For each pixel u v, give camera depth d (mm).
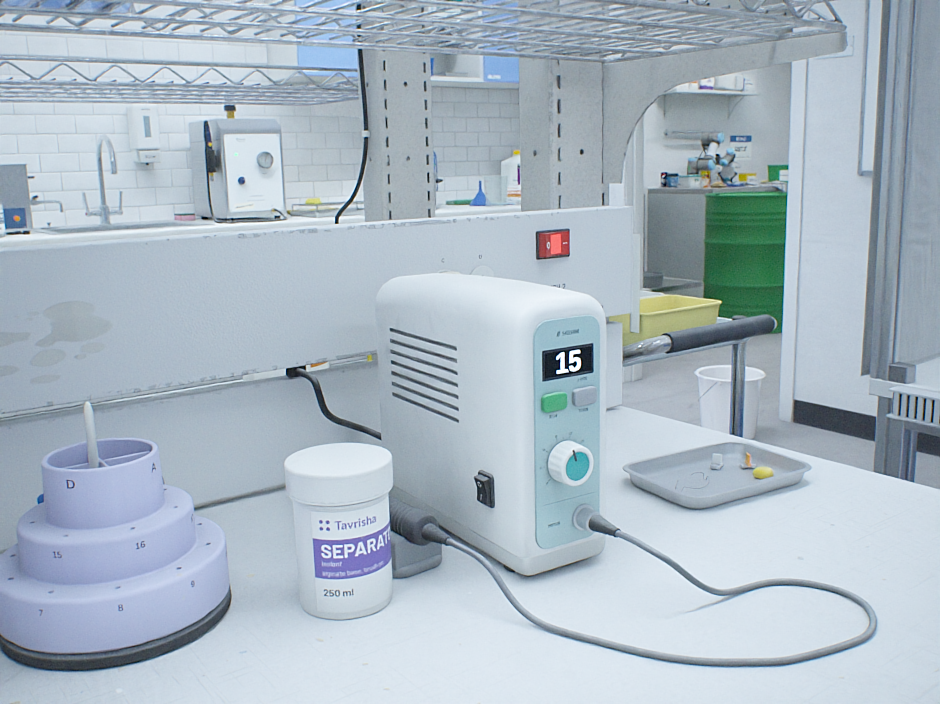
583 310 631
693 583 598
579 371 635
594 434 651
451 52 895
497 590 638
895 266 1390
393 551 656
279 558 700
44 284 690
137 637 551
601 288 1030
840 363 3792
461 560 688
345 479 579
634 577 652
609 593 629
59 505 567
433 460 726
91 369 719
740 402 1515
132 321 732
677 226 6909
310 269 817
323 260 823
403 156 1307
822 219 3768
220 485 809
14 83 1062
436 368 704
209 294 766
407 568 660
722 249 6030
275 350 809
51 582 557
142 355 741
